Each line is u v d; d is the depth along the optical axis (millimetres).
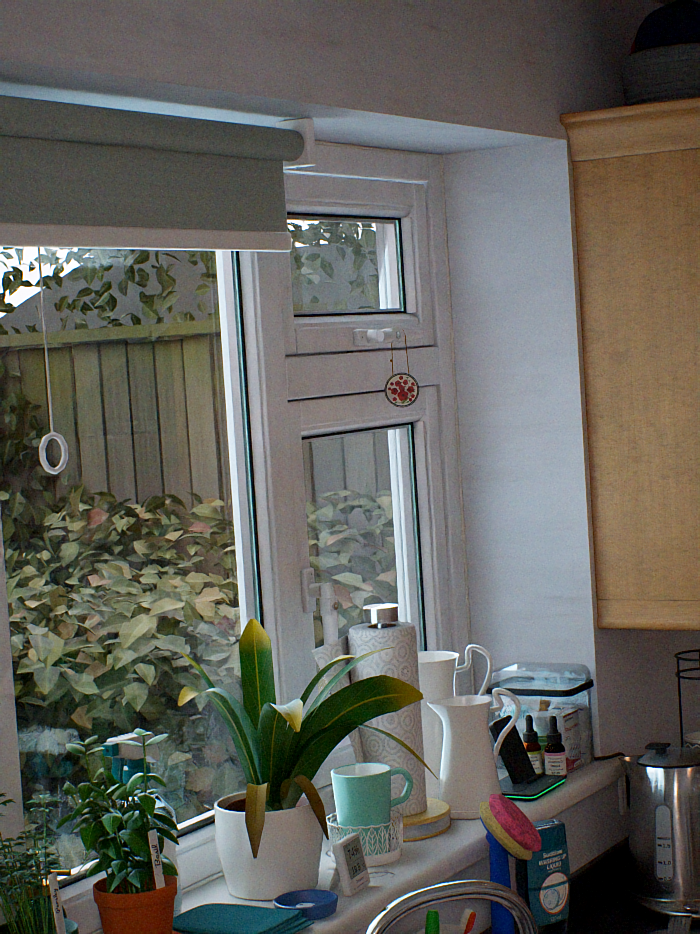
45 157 2221
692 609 3170
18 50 2000
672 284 3139
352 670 2849
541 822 2967
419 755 2853
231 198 2548
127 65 2160
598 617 3253
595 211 3194
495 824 2724
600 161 3182
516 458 3284
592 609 3239
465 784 2914
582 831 3184
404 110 2713
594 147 3178
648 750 3419
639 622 3214
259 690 2649
